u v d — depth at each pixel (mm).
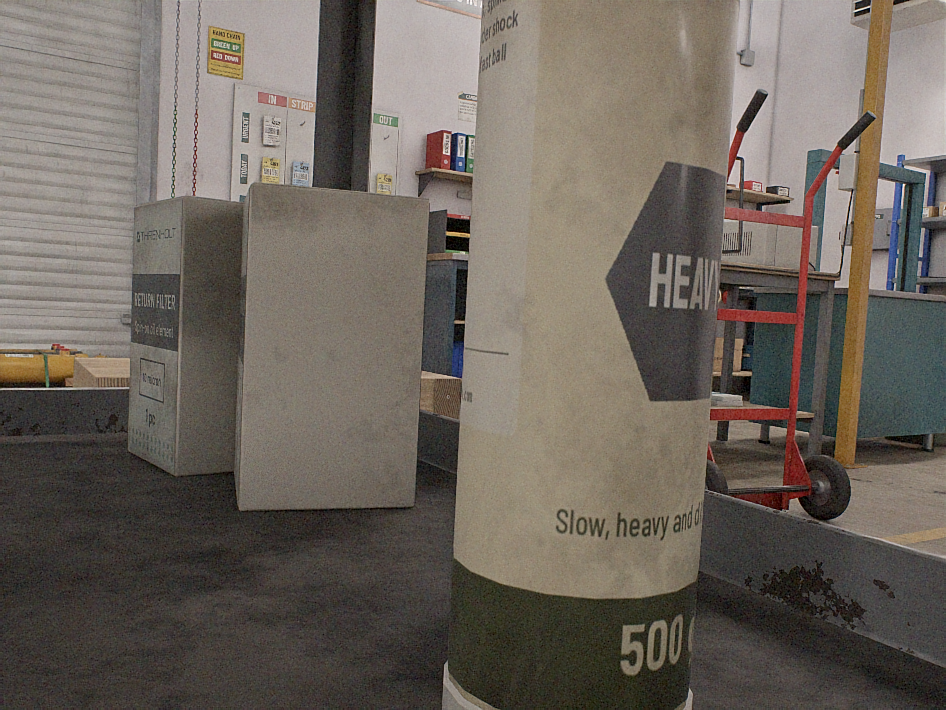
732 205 6875
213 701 193
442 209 5451
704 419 168
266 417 364
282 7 4791
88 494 380
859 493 2993
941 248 5808
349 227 368
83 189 4279
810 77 6732
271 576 282
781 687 217
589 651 158
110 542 310
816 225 3825
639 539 158
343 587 275
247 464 363
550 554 158
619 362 154
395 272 376
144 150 4370
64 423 533
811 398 3842
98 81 4279
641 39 150
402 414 382
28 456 457
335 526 349
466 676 171
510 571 162
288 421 367
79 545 305
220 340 434
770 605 280
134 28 4364
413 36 5238
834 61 6546
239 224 435
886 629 253
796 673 226
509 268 161
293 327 364
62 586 262
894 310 3812
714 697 209
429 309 5186
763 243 3392
